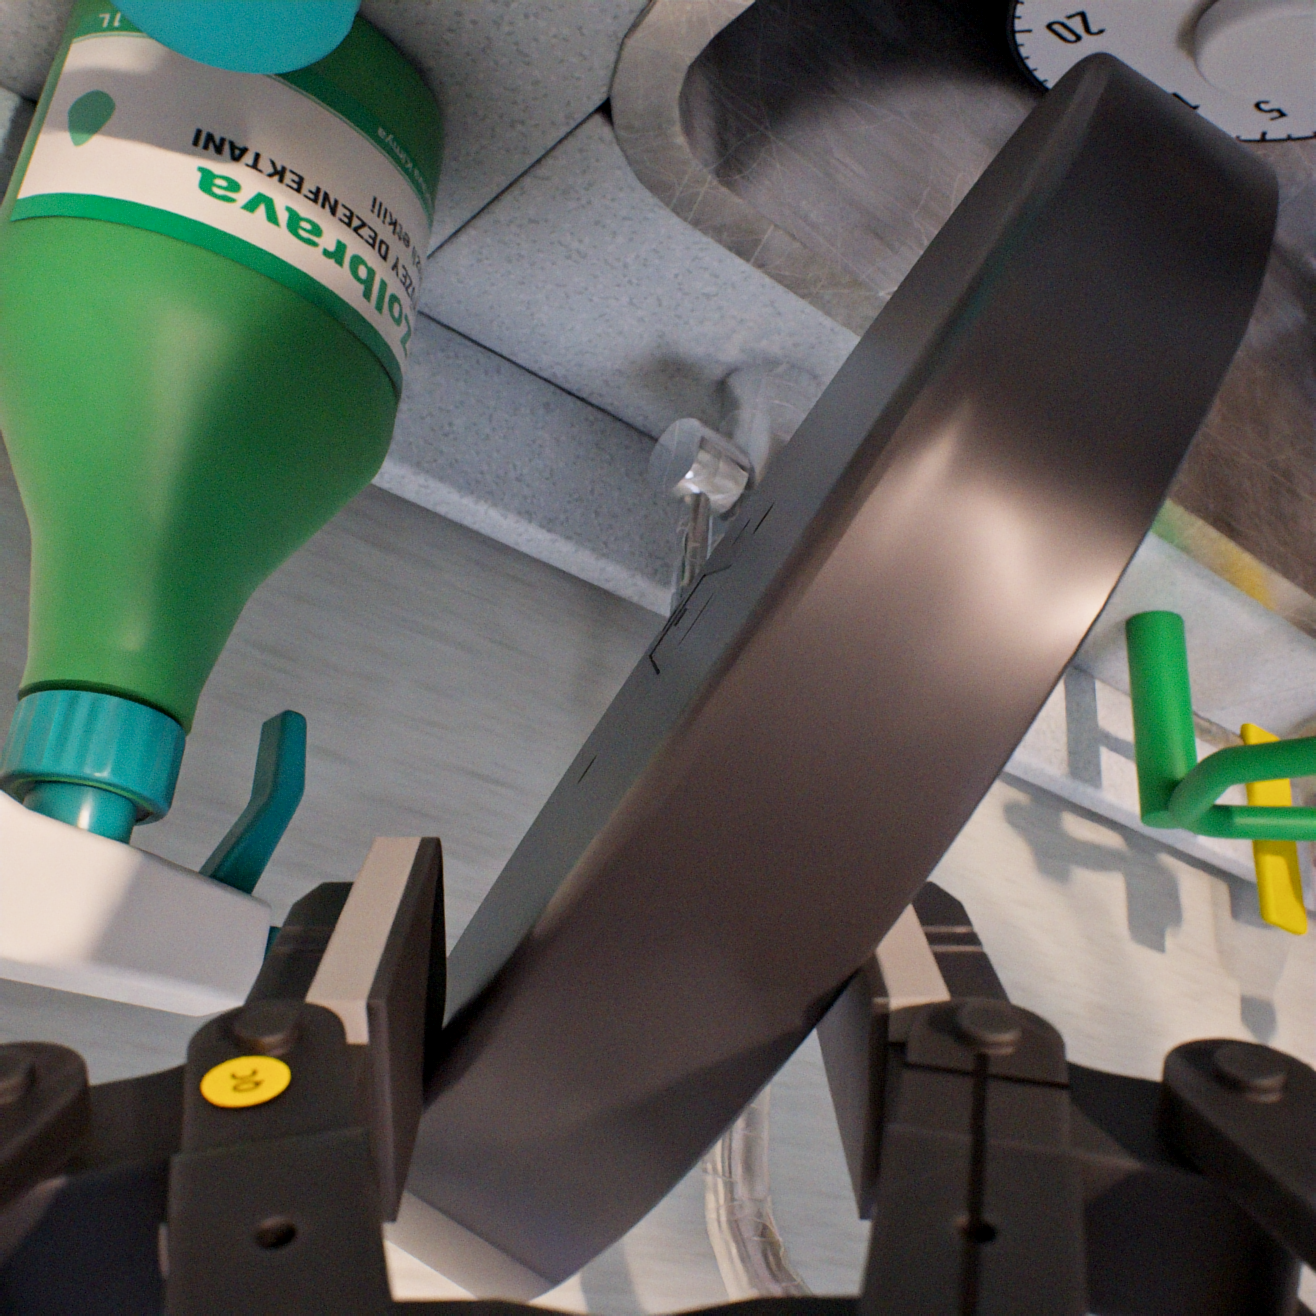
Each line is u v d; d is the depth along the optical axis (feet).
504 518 1.516
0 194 1.243
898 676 0.407
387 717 1.453
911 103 1.607
